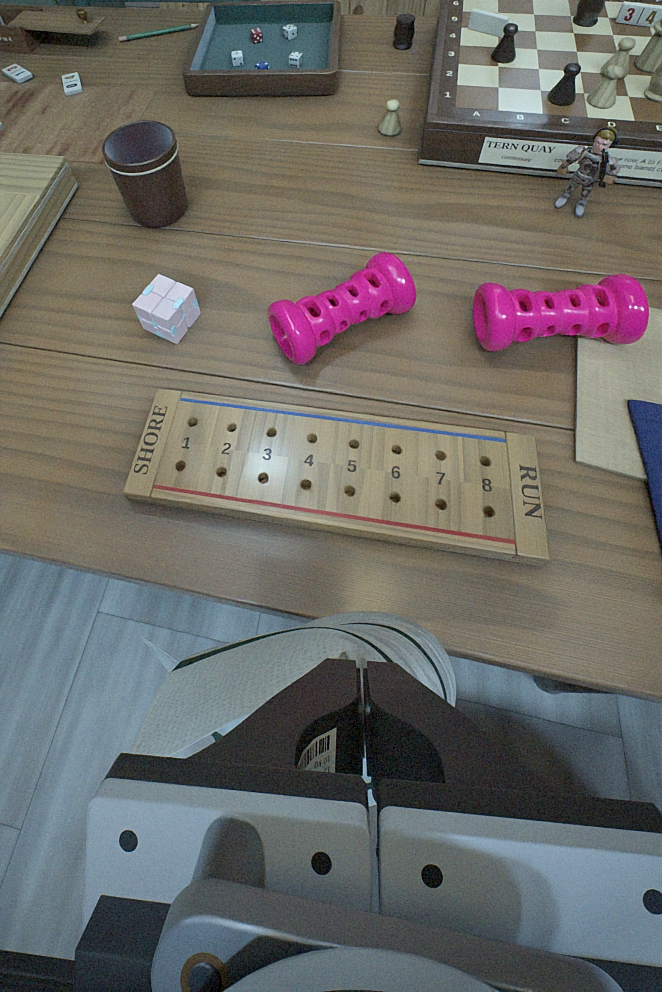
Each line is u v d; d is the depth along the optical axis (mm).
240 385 475
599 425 427
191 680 190
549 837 76
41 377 494
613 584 365
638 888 73
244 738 113
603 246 545
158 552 396
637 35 666
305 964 56
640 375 451
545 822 79
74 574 1073
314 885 78
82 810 860
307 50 800
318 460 407
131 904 80
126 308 536
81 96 777
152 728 170
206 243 584
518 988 59
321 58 784
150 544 399
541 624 353
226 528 403
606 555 376
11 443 456
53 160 612
